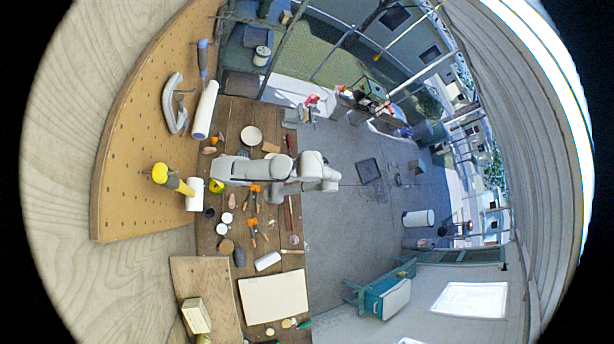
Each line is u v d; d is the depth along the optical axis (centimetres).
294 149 112.1
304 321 80.9
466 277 144.3
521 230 92.6
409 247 256.5
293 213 99.8
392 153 327.9
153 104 18.9
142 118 16.2
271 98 219.5
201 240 71.1
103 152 9.0
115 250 10.5
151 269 19.8
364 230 236.2
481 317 57.0
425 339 74.2
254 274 78.6
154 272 20.7
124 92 11.0
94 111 7.1
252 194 91.2
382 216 263.3
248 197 87.6
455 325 71.1
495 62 63.1
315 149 231.3
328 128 254.4
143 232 17.0
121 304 7.4
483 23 39.5
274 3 79.8
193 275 32.0
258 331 66.8
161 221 25.3
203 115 45.7
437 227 375.1
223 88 130.9
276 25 71.6
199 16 24.2
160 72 18.0
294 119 110.6
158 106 21.0
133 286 12.0
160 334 12.5
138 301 11.5
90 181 7.6
